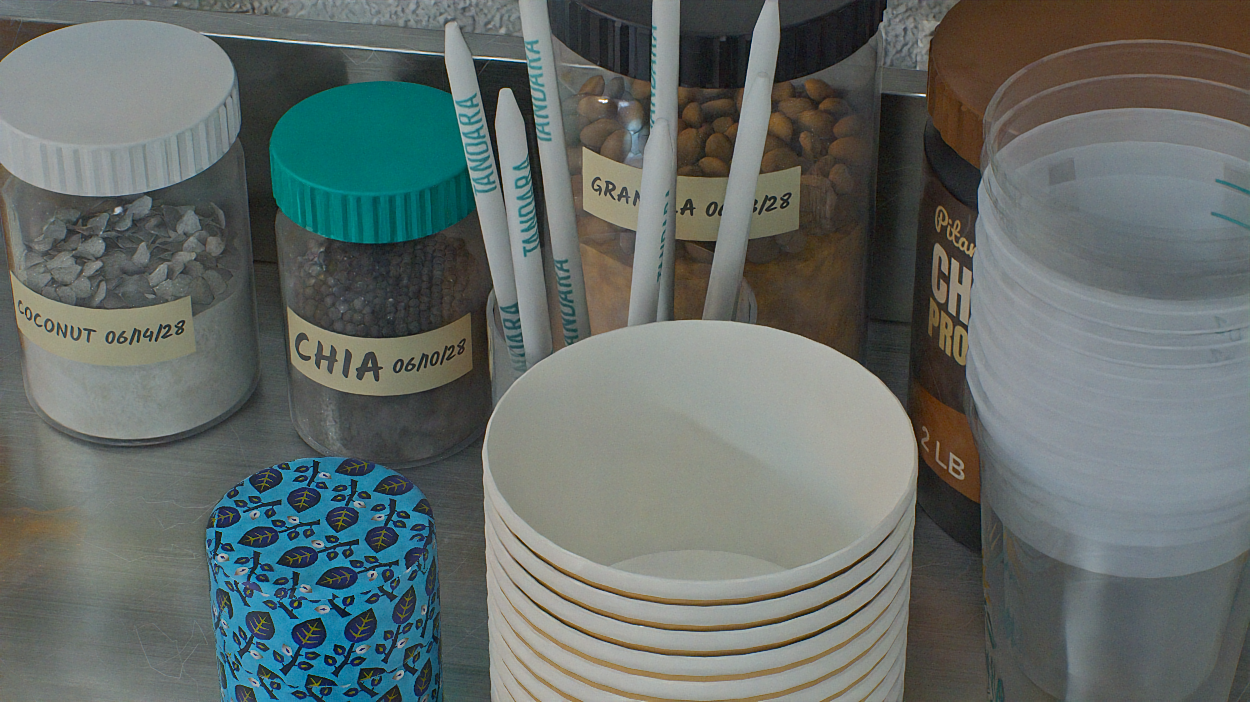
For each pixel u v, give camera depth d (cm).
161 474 111.8
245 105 118.4
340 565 86.6
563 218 97.7
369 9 119.7
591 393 89.6
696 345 89.9
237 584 86.3
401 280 111.3
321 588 85.8
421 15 119.5
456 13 119.2
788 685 82.9
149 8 118.3
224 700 90.2
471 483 111.3
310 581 86.1
